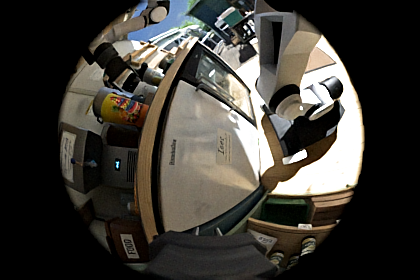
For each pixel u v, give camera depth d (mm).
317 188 238
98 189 200
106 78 220
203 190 239
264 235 152
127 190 384
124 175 311
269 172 618
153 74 473
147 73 441
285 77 130
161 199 155
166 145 197
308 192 290
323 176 226
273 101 201
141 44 486
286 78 132
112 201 256
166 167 185
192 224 180
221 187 292
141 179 116
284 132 449
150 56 623
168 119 212
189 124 254
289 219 262
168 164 190
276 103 198
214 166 289
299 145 349
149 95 426
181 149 223
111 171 257
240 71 1104
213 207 247
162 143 194
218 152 315
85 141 101
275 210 379
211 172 275
